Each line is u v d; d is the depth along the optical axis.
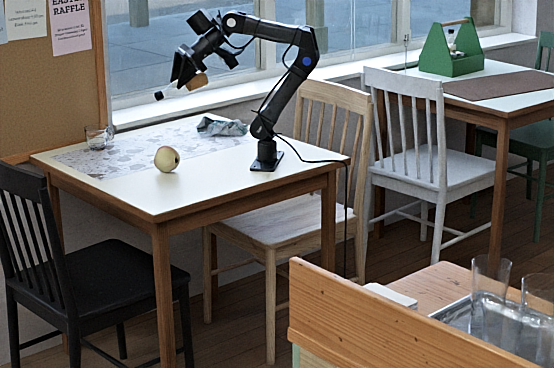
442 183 3.507
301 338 1.643
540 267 3.907
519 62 4.742
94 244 3.075
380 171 3.727
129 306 2.724
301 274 1.597
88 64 3.117
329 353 1.591
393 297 1.682
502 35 4.785
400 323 1.435
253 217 3.270
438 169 3.497
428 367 1.410
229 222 3.231
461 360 1.351
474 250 4.092
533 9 4.734
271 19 3.799
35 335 3.299
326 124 3.949
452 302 1.739
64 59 3.052
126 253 3.001
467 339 1.332
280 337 3.404
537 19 4.747
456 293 1.774
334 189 2.981
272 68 3.880
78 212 3.280
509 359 1.277
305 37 2.695
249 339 3.395
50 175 3.041
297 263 1.598
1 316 3.184
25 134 3.040
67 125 3.135
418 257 4.036
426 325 1.391
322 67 4.045
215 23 2.733
